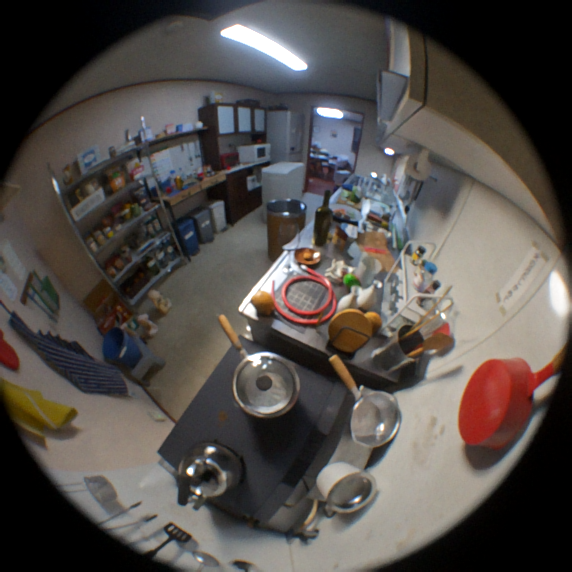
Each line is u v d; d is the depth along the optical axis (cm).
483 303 19.1
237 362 56.7
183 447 35.1
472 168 13.5
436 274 45.8
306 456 36.5
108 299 133.6
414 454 17.7
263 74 101.3
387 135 37.4
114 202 109.4
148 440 46.7
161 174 143.1
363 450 31.6
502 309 12.5
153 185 141.9
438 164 45.9
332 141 519.5
